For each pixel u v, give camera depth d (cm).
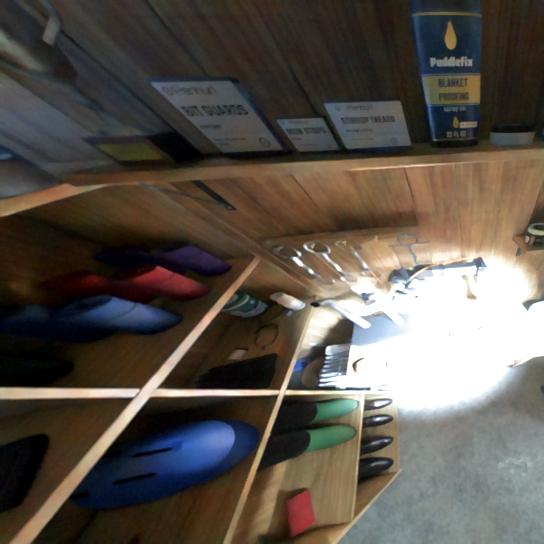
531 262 98.9
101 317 36.8
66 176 30.2
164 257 50.2
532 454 130.7
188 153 36.1
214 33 29.1
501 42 34.2
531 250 71.6
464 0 24.9
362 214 59.7
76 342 41.9
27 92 31.1
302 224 59.5
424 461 129.3
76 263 49.8
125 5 26.3
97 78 31.0
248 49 30.8
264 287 81.0
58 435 30.8
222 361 68.7
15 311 36.1
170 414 57.2
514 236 79.1
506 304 116.4
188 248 51.9
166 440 43.8
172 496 45.1
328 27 30.2
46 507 25.5
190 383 63.5
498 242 81.3
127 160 32.5
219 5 27.3
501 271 102.1
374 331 95.5
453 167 51.7
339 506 77.1
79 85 31.3
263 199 51.3
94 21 26.9
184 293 49.4
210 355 70.5
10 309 36.5
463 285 108.9
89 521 42.6
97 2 25.8
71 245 49.8
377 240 68.2
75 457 28.8
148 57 30.0
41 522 25.0
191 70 31.7
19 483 26.3
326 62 33.1
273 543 69.2
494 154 37.1
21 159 29.6
